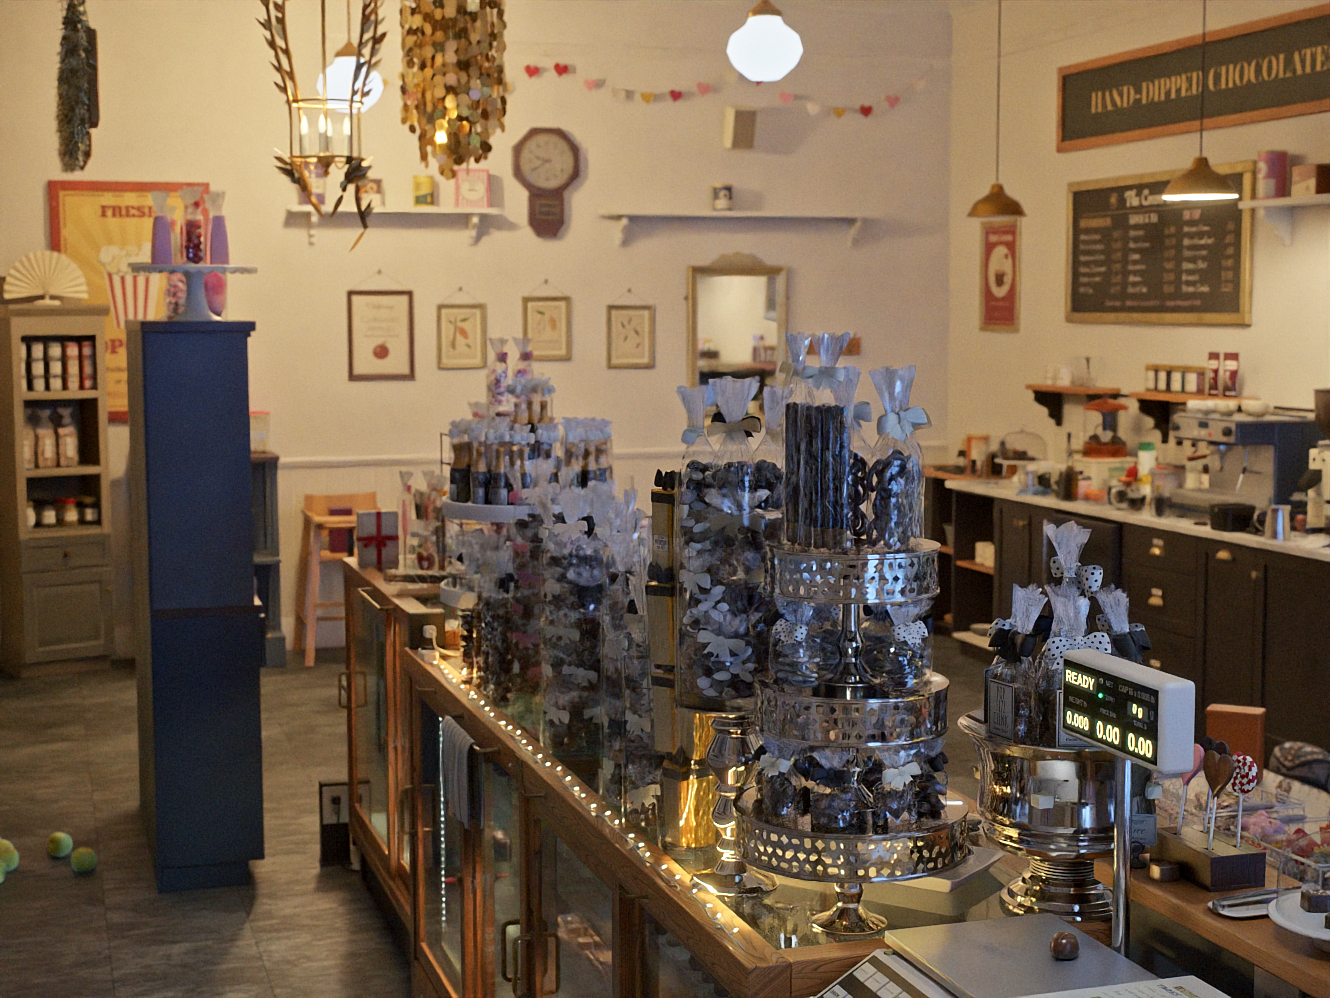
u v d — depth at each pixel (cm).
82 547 970.8
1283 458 797.3
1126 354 958.8
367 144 1031.9
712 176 1092.1
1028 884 267.2
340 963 543.4
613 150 1073.2
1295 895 228.8
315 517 987.9
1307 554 723.1
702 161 1089.5
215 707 608.7
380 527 597.3
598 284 1077.8
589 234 1073.6
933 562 258.5
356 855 650.3
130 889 613.4
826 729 246.3
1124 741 234.2
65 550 965.6
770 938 332.2
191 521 601.1
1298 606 733.9
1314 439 801.0
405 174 1039.6
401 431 1051.9
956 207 1130.2
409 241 1043.6
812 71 1104.4
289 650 1040.0
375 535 597.1
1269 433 794.2
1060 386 982.2
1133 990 221.8
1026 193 1050.0
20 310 940.6
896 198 1127.5
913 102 1125.1
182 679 604.8
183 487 599.4
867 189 1121.4
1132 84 942.1
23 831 682.1
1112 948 241.0
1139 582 840.1
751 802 260.6
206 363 598.0
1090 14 980.7
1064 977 230.3
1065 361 1016.0
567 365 1076.7
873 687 253.1
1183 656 809.4
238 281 1018.2
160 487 597.3
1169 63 911.0
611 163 1073.6
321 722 859.1
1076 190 992.9
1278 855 444.0
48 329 951.9
